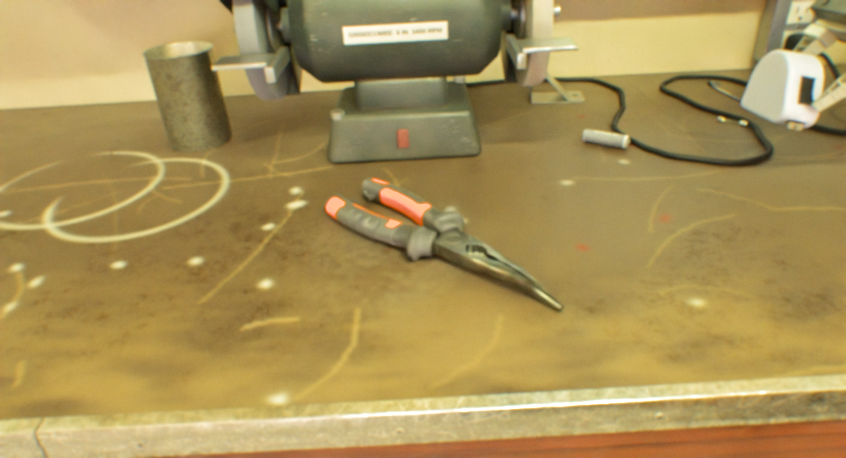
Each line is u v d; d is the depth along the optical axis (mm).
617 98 767
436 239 459
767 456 368
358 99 616
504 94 799
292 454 350
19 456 339
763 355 359
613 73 855
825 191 531
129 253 492
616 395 336
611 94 781
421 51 572
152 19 795
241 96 845
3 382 367
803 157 593
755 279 425
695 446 361
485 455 359
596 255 460
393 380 355
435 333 390
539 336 383
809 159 589
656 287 422
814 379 339
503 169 599
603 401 333
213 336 397
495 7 563
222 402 346
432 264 459
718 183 553
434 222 476
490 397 339
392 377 357
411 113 611
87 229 531
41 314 426
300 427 334
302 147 672
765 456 368
